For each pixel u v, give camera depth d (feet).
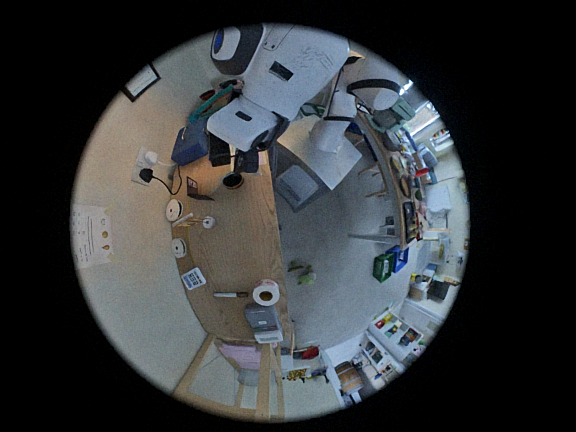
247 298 1.006
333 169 1.231
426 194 3.595
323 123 0.852
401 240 1.235
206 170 1.060
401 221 1.231
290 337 2.751
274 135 0.351
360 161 3.782
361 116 1.313
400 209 1.230
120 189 0.333
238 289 1.010
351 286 3.555
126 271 0.337
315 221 3.665
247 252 1.026
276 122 0.309
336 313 3.497
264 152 1.063
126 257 0.374
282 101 0.222
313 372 1.740
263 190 1.048
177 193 1.051
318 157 1.237
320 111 2.188
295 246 3.634
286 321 0.991
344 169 1.232
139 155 0.452
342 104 0.489
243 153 0.522
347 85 0.287
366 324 3.399
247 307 0.927
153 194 0.769
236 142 0.291
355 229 3.653
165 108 0.515
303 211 3.678
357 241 3.634
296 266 3.607
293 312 3.524
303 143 1.246
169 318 0.584
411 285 3.438
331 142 1.048
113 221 0.283
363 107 1.327
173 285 0.876
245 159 0.522
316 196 1.681
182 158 0.913
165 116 0.589
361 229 3.653
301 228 3.656
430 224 3.349
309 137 1.251
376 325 2.898
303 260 3.615
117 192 0.306
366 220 3.667
